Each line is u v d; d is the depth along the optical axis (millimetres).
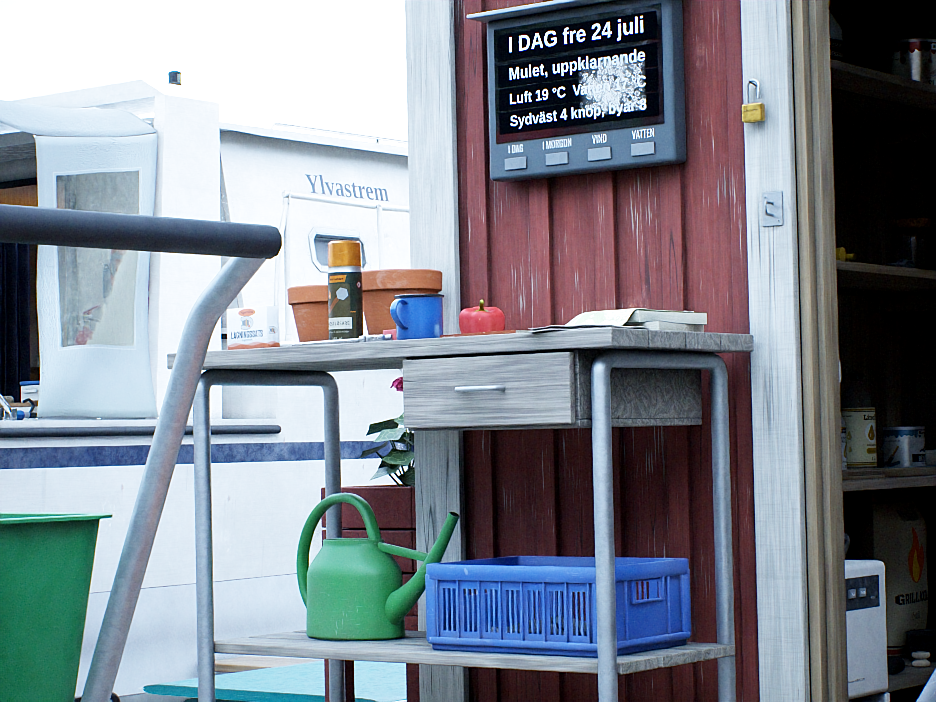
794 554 3946
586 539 4249
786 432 3960
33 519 2105
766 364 3987
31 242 1781
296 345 4083
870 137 5785
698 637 4096
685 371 3948
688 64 4132
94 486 8737
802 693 3931
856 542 5782
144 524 2052
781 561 3961
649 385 3854
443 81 4445
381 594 4175
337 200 9910
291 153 10118
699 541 4098
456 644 3916
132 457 8882
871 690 4233
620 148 4153
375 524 4228
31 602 2125
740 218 4043
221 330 9671
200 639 4197
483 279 4390
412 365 3874
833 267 4033
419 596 4150
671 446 4122
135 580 2066
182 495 9096
